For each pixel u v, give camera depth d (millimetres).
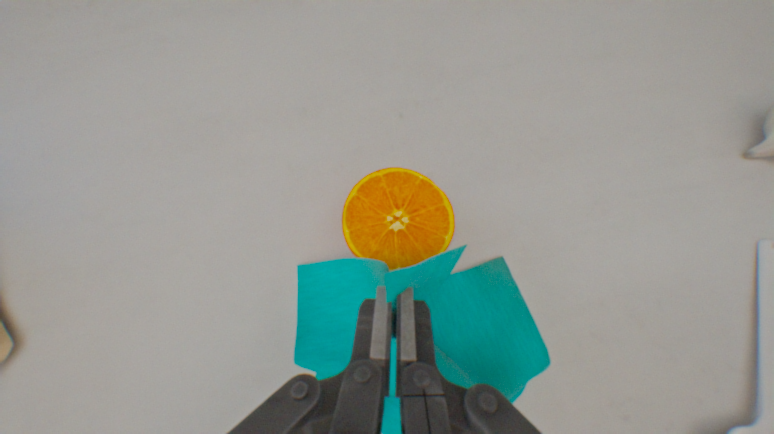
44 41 297
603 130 254
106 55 289
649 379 182
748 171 238
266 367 185
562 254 212
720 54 289
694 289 203
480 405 84
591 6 317
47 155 245
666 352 188
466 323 190
